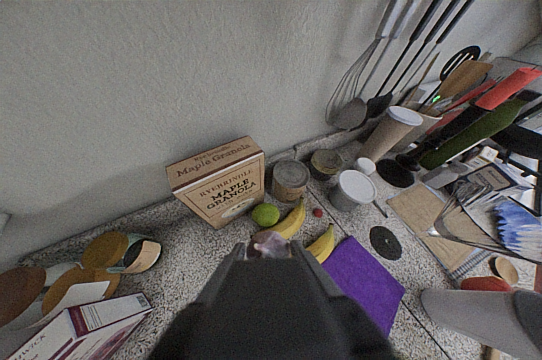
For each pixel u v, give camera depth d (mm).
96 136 138
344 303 51
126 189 203
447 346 201
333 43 200
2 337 154
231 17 125
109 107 127
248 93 196
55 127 116
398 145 483
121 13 92
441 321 206
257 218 281
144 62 118
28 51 83
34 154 120
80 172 153
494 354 189
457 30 350
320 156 370
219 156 187
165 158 202
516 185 272
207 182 171
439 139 307
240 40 143
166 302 223
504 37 639
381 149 376
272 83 202
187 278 247
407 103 430
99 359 160
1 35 74
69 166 143
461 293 193
